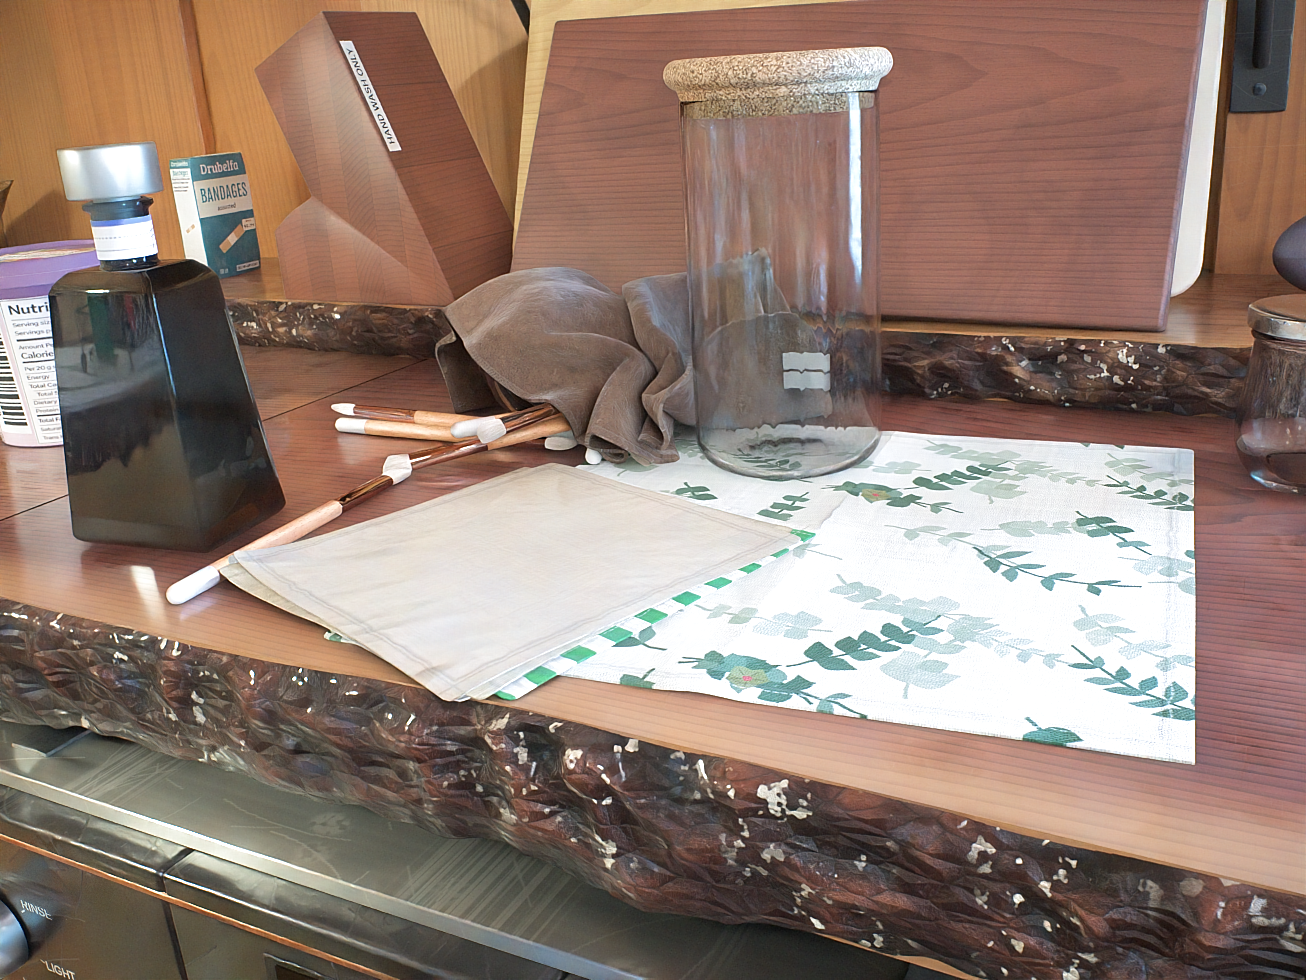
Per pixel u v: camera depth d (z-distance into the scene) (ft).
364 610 1.495
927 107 2.385
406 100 2.911
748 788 1.125
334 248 2.987
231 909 1.414
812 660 1.325
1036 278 2.244
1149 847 0.983
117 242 1.689
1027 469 1.878
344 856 1.430
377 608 1.498
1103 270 2.193
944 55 2.384
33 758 1.693
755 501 1.820
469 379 2.386
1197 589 1.438
